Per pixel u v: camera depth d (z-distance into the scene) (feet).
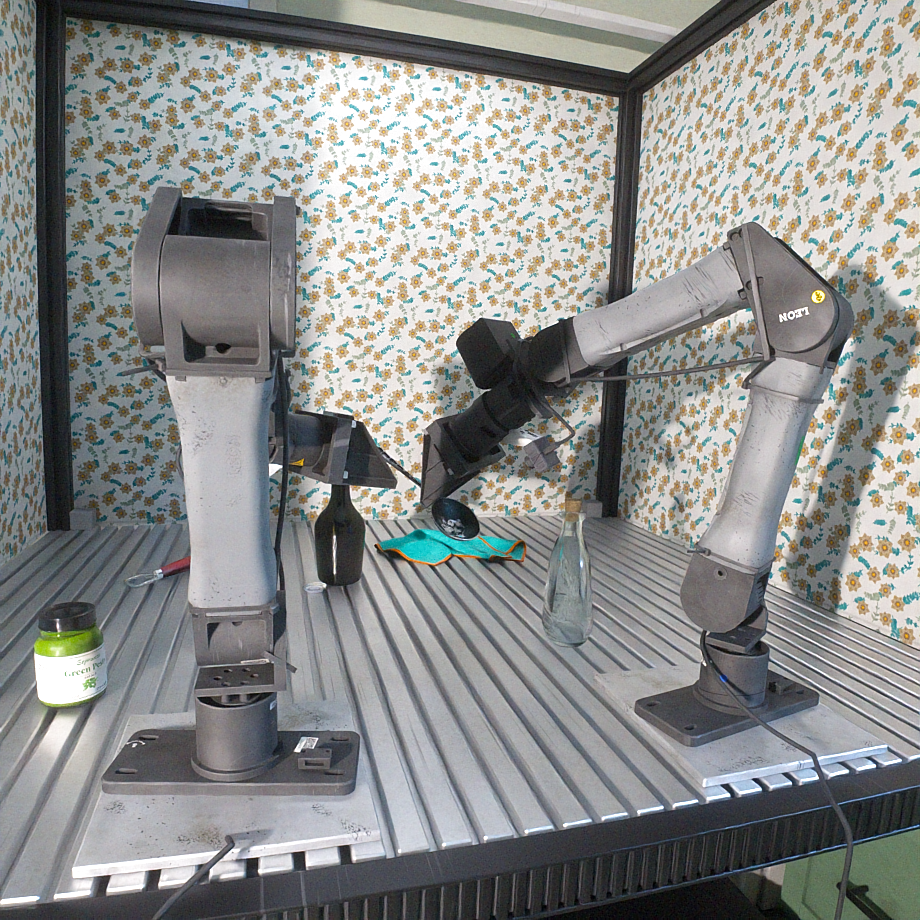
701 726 1.923
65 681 1.956
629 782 1.742
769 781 1.755
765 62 3.508
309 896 1.325
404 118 4.411
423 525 4.624
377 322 4.554
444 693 2.262
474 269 4.685
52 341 3.941
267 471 1.439
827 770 1.808
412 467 4.763
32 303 3.773
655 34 4.095
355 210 4.411
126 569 3.376
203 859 1.379
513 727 2.007
